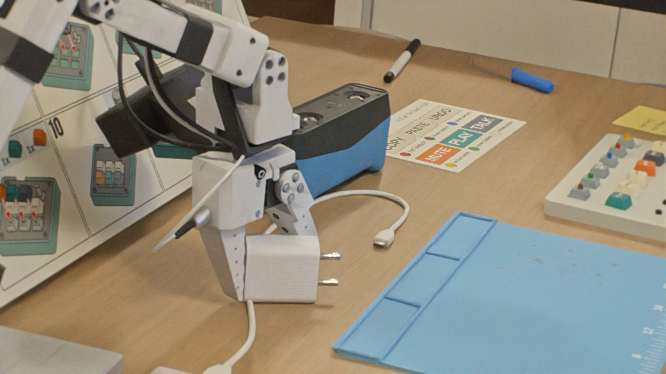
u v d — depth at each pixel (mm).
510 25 3335
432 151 1236
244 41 824
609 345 906
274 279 921
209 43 806
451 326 914
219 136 864
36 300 910
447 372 855
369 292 959
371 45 1551
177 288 942
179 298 928
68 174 953
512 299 959
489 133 1294
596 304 962
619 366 879
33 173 921
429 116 1328
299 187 904
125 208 1000
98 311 902
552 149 1267
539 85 1430
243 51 826
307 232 944
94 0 744
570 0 3260
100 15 749
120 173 1004
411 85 1420
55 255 922
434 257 1016
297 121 878
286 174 896
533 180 1188
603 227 1100
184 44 793
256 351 867
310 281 925
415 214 1097
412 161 1208
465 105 1371
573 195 1122
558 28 3291
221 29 815
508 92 1423
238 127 860
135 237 1016
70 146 961
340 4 3435
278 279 922
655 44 3213
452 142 1263
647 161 1194
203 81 888
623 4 1514
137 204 1013
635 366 881
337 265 996
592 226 1101
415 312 924
